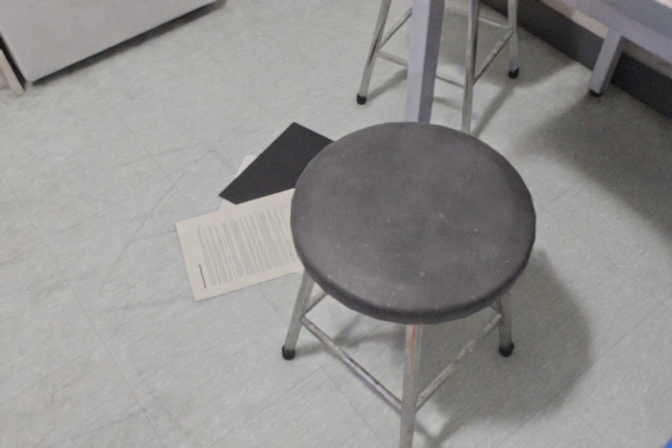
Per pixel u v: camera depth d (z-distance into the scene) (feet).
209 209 4.705
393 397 3.251
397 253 2.594
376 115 5.249
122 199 4.792
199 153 5.054
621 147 4.943
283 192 4.769
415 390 3.037
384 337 4.029
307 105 5.349
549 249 4.392
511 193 2.768
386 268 2.552
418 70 3.483
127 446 3.667
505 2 5.893
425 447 3.607
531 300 4.155
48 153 5.108
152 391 3.863
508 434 3.636
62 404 3.833
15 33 5.086
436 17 3.231
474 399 3.767
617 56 4.972
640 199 4.629
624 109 5.195
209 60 5.750
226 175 4.903
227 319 4.144
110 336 4.098
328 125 5.197
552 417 3.687
